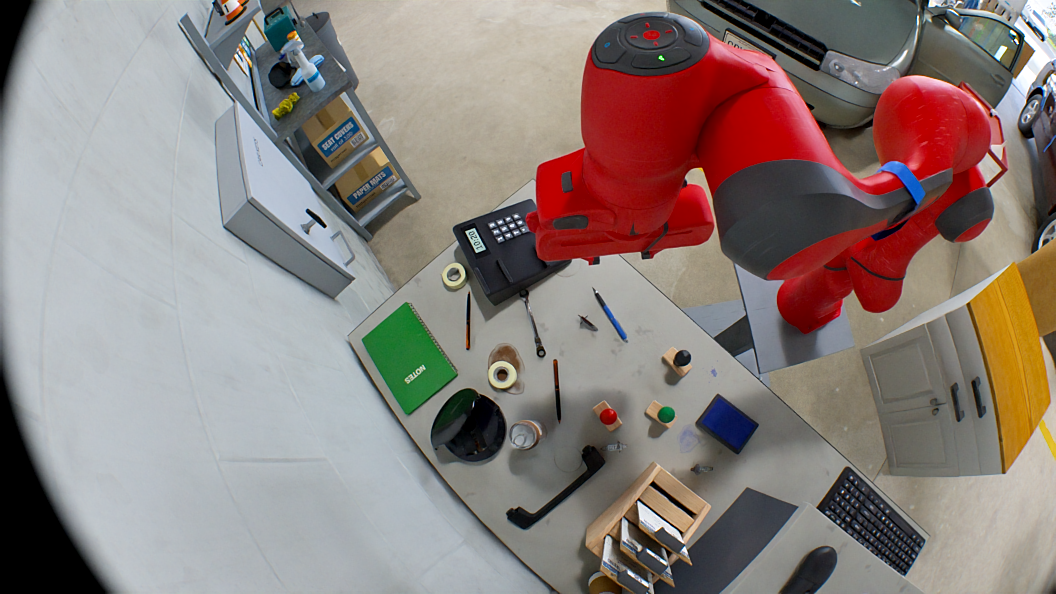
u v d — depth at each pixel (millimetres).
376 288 1400
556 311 775
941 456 869
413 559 330
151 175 296
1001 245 1724
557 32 2749
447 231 1922
